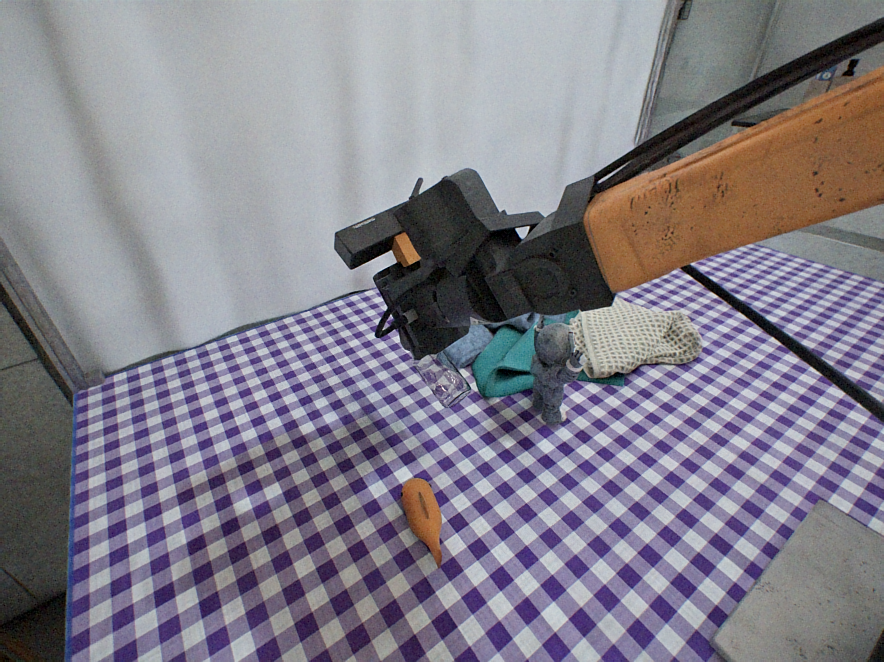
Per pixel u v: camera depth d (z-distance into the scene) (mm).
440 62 748
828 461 498
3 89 470
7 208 517
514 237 338
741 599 377
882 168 187
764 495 463
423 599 385
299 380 636
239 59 574
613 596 384
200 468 509
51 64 483
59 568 999
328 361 673
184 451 530
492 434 542
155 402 604
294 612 379
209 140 605
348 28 631
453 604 381
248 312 756
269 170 657
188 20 534
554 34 848
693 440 528
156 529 446
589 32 897
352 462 511
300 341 719
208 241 666
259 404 596
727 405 575
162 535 440
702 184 224
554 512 452
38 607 1074
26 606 994
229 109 598
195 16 535
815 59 225
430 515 411
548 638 358
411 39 692
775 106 1778
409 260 413
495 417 566
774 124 208
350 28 632
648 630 361
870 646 340
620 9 916
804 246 1490
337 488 482
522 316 686
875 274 1365
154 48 529
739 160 212
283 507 464
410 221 327
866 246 1384
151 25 518
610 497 465
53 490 911
